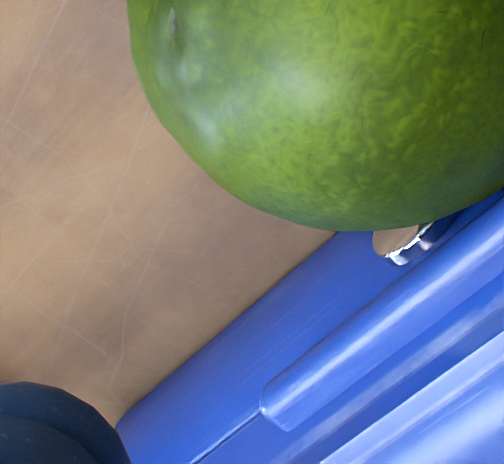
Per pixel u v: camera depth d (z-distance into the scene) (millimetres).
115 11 249
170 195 274
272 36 169
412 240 219
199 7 175
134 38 194
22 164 274
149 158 269
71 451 85
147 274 288
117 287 292
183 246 282
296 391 215
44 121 267
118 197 276
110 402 314
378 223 191
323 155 176
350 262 249
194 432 255
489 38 169
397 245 222
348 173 177
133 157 269
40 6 250
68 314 299
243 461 228
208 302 291
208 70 178
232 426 239
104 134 267
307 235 276
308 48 168
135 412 303
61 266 290
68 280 292
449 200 188
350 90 169
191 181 271
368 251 244
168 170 270
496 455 192
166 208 276
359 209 185
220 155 185
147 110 262
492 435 191
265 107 174
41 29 253
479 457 193
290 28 168
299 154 177
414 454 197
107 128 266
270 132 176
